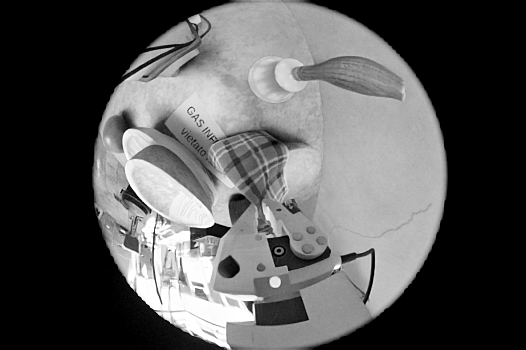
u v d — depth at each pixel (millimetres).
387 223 92
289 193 244
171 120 88
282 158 134
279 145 129
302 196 421
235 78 90
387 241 84
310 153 180
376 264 104
